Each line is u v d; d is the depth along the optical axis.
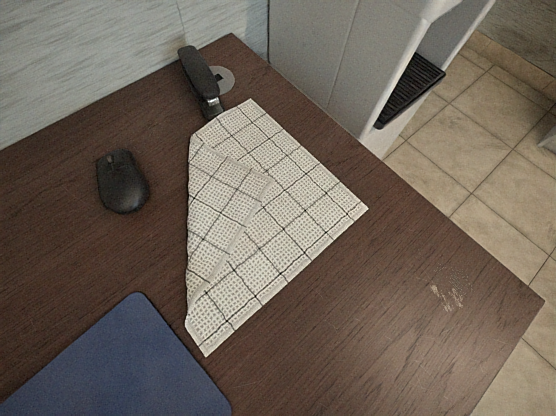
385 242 0.386
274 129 0.454
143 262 0.362
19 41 0.348
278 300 0.349
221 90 0.485
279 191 0.408
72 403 0.295
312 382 0.315
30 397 0.295
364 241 0.386
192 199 0.387
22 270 0.351
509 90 1.564
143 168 0.418
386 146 0.879
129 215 0.387
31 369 0.309
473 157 1.365
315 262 0.371
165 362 0.313
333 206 0.402
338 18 0.453
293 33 0.555
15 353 0.314
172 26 0.466
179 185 0.409
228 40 0.541
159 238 0.375
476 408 0.941
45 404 0.293
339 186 0.416
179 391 0.303
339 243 0.383
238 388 0.310
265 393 0.309
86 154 0.424
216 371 0.315
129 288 0.348
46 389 0.299
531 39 1.459
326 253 0.377
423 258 0.379
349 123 0.591
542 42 1.434
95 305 0.338
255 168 0.423
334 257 0.375
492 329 0.346
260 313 0.342
